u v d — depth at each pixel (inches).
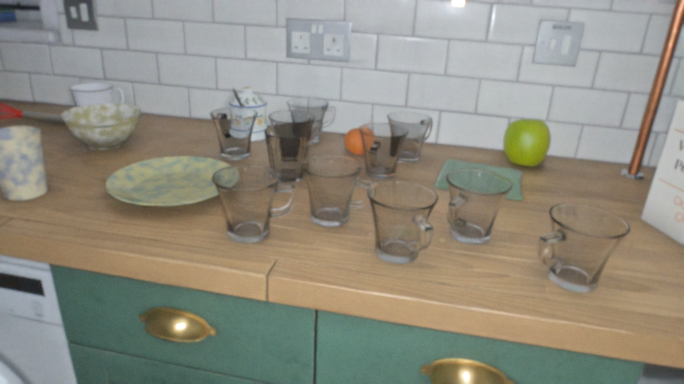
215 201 30.94
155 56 46.36
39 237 25.81
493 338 23.33
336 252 25.91
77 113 39.67
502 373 23.85
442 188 34.38
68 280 27.51
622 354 21.40
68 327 29.03
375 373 25.62
